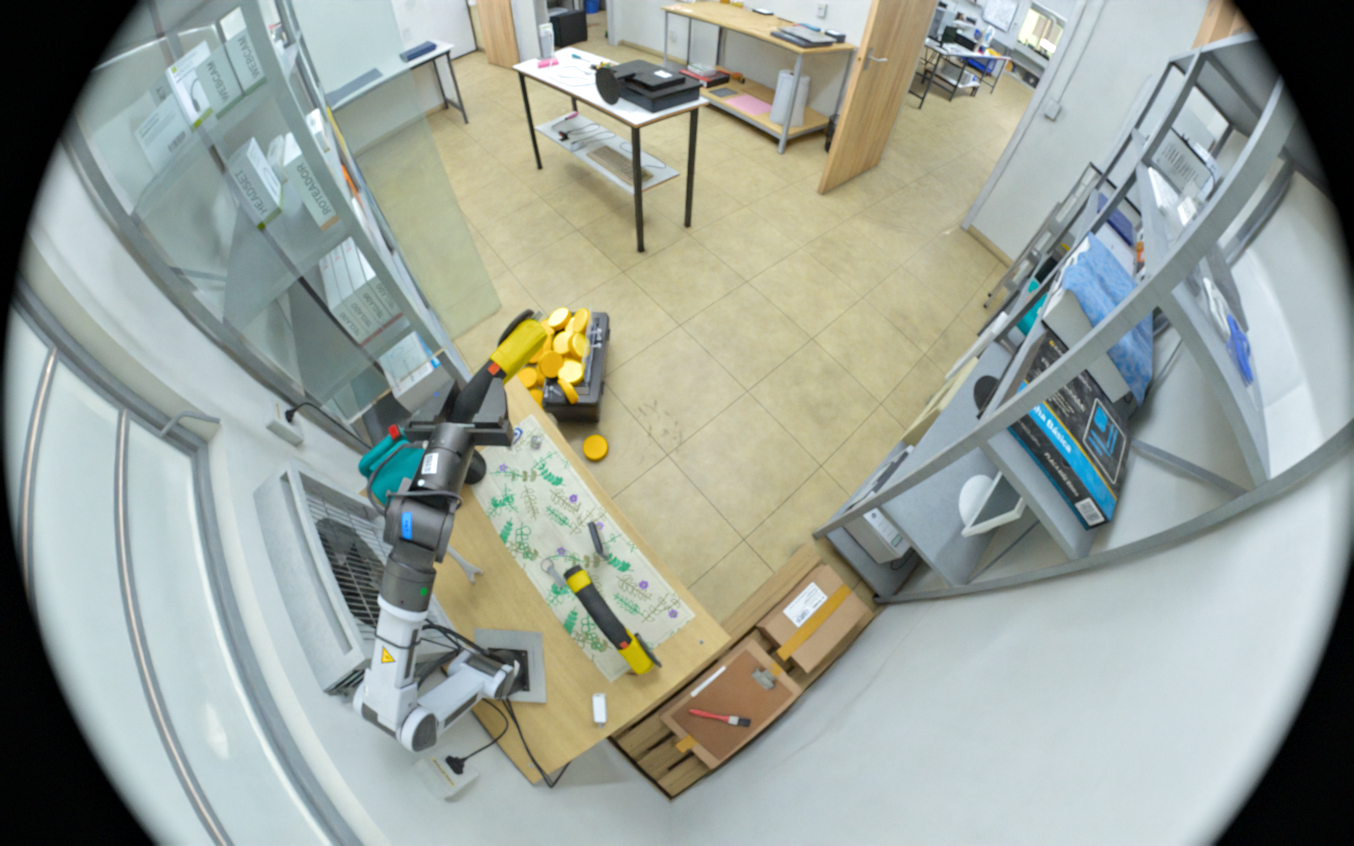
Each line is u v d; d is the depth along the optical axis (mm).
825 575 1341
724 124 2897
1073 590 577
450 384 531
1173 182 513
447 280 2117
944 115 3552
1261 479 174
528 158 2635
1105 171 1093
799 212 2437
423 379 1154
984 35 3213
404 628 351
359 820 246
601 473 1701
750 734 1131
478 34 3748
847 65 2339
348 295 772
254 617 341
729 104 2779
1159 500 467
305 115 850
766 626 1267
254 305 548
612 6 3322
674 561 1567
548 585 820
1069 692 387
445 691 487
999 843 244
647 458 1737
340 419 1062
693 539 1605
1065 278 733
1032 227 2079
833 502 1684
